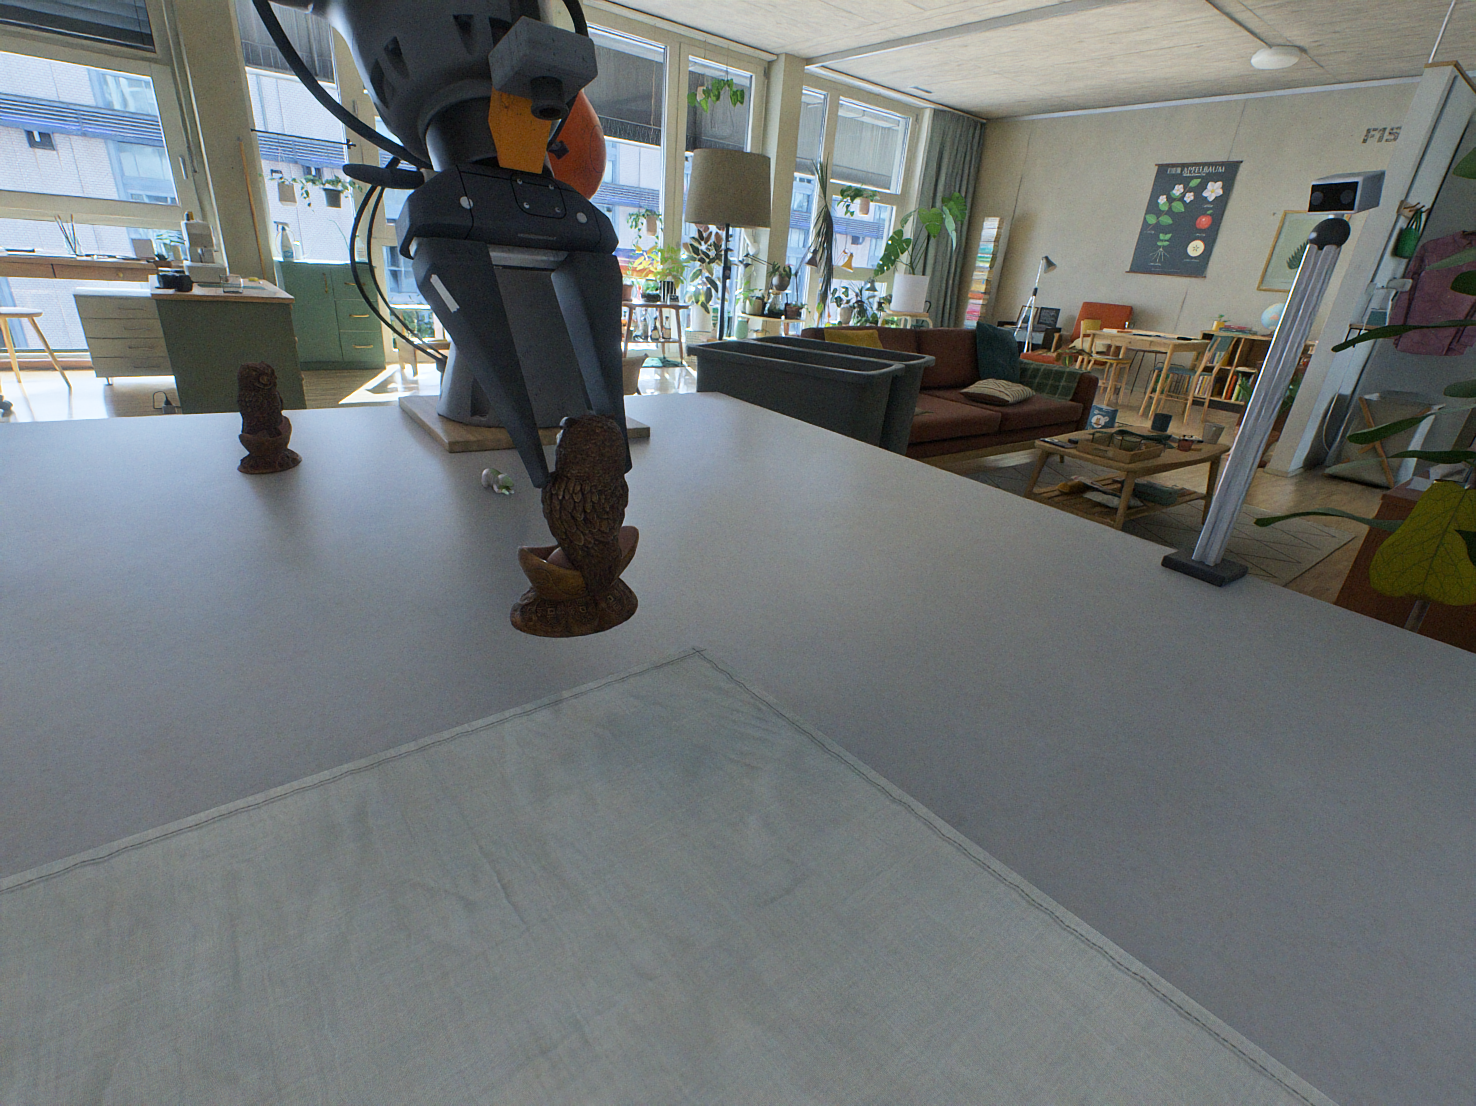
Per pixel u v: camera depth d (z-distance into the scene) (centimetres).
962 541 75.0
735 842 33.7
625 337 682.2
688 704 43.7
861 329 388.5
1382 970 30.2
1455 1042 27.4
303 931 27.7
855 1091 23.9
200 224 356.3
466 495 75.6
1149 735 44.8
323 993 25.5
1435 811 40.2
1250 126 709.6
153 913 27.9
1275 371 64.2
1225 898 33.1
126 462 76.5
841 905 30.9
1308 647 58.3
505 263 36.4
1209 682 51.7
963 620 57.7
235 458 80.7
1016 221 918.5
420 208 32.0
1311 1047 26.8
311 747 37.5
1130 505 314.0
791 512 79.2
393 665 45.1
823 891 31.4
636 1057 24.4
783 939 29.1
